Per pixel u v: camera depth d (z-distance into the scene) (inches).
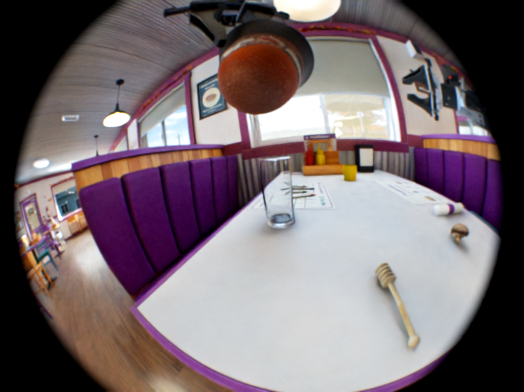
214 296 5.48
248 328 3.84
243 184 50.33
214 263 7.92
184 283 6.25
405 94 19.37
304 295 5.01
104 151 90.36
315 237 9.09
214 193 37.00
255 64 3.20
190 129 49.69
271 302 4.97
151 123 58.47
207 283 6.32
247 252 8.72
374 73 22.05
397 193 13.19
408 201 10.35
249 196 50.98
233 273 6.99
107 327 12.05
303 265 6.83
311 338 3.04
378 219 9.15
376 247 6.40
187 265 7.78
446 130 13.75
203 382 9.14
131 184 15.09
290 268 6.81
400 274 3.93
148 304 4.43
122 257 13.44
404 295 2.85
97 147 72.92
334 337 2.79
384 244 6.35
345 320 3.28
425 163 19.97
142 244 17.80
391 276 3.56
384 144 29.18
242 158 47.26
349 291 4.48
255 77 3.47
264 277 6.48
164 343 2.67
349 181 22.67
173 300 5.02
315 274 6.03
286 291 5.42
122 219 13.94
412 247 4.95
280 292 5.42
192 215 29.43
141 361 8.56
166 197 22.38
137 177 15.95
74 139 35.56
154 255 19.69
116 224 12.93
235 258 8.25
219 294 5.60
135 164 19.76
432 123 17.26
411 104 19.69
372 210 10.84
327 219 11.17
